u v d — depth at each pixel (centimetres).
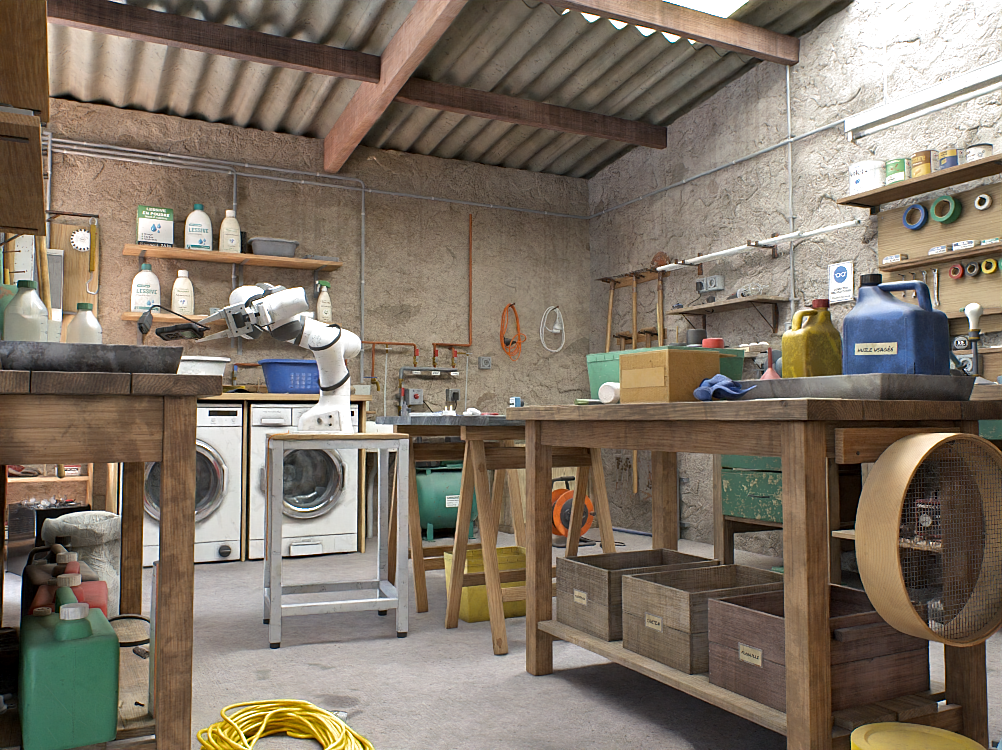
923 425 183.0
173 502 166.1
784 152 471.9
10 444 155.5
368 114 476.9
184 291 492.4
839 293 434.1
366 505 553.5
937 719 180.4
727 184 510.5
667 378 203.4
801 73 462.0
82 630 157.6
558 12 431.2
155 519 437.5
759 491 390.6
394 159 574.9
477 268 599.2
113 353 161.0
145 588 385.0
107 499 470.3
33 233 245.4
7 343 152.8
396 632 304.9
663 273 561.8
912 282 188.3
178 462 166.9
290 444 288.3
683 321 546.3
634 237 594.5
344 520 481.0
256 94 494.1
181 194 510.3
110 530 278.6
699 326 530.1
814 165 451.6
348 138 506.5
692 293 537.5
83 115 487.4
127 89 480.5
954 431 181.0
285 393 485.8
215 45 417.3
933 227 385.0
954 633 161.3
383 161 570.7
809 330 208.3
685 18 427.5
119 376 158.4
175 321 498.3
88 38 427.8
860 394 176.6
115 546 280.7
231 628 311.0
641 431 212.4
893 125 361.7
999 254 357.6
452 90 491.5
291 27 430.4
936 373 184.7
